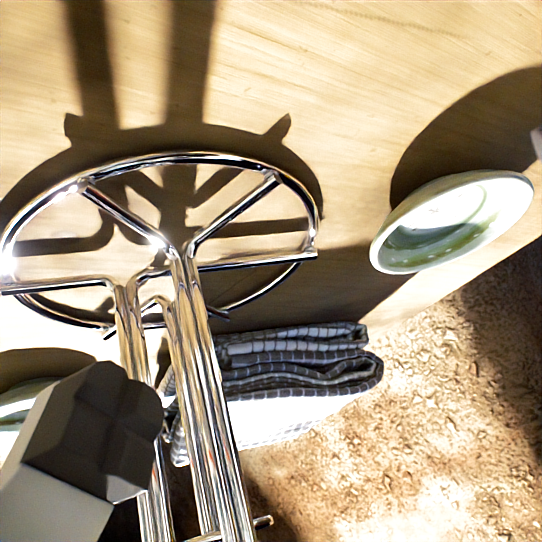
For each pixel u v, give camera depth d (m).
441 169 0.250
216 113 0.176
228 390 0.341
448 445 0.987
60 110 0.157
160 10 0.136
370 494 1.184
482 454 0.931
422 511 1.054
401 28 0.164
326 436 1.307
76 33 0.136
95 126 0.166
